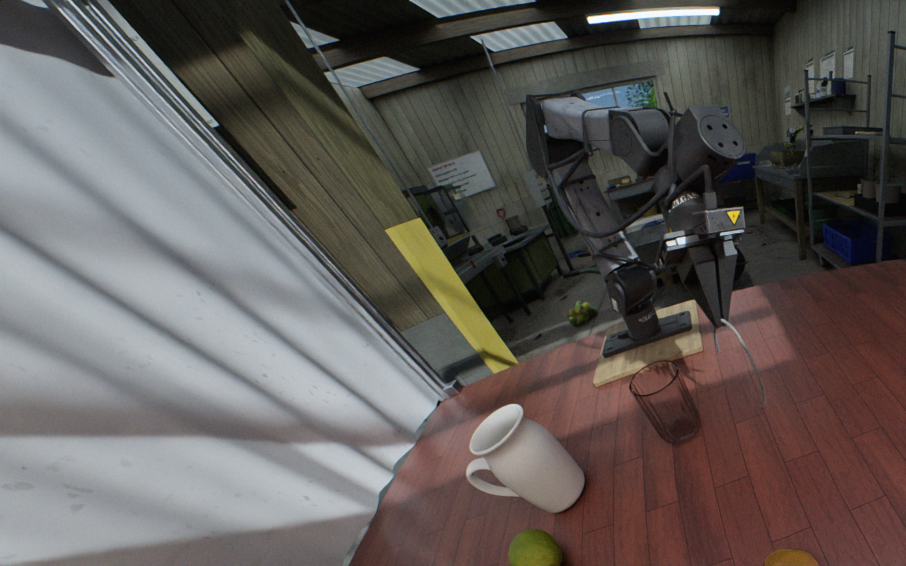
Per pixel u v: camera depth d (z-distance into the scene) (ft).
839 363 1.705
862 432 1.384
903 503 1.156
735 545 1.015
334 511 0.625
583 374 1.619
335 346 0.737
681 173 0.861
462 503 0.951
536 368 1.666
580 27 6.305
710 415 1.423
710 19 8.464
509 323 7.869
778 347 1.796
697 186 0.923
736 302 2.184
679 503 1.106
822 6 6.596
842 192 8.316
